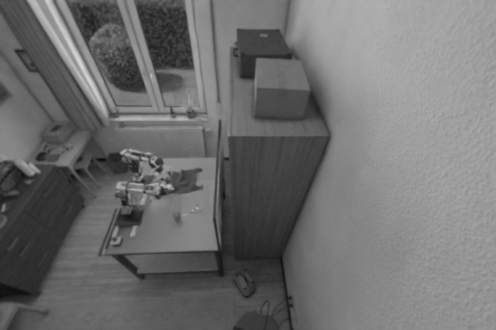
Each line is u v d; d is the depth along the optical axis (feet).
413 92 2.276
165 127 10.447
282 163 4.718
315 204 5.116
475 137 1.694
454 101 1.853
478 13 1.663
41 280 7.746
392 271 2.614
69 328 7.267
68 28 7.813
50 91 9.089
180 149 11.439
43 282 8.146
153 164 6.615
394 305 2.587
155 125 10.613
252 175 4.975
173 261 8.061
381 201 2.796
